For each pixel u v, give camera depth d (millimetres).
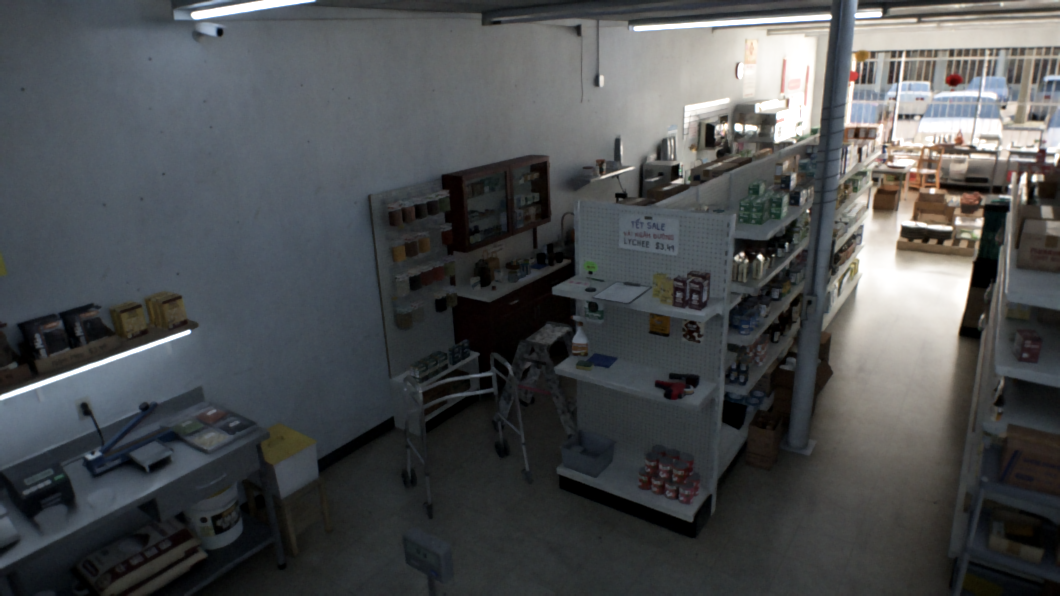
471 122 5338
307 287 4299
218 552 3538
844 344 6283
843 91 3844
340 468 4667
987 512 3167
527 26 5724
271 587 3595
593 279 3955
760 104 10169
